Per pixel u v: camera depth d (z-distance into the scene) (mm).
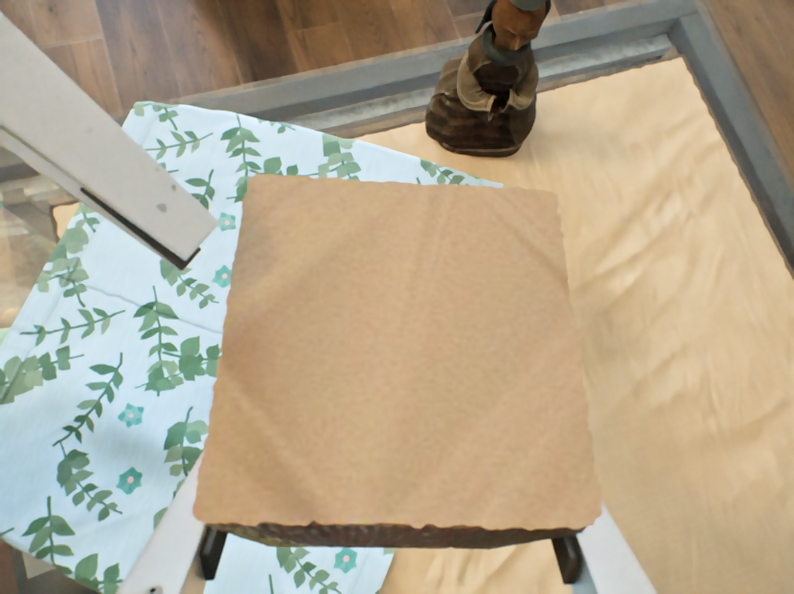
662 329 461
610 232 479
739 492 433
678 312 466
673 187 495
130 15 1564
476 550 405
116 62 1525
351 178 463
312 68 1578
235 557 383
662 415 443
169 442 393
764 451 443
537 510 91
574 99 509
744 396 453
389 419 96
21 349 405
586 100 510
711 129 514
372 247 110
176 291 426
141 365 410
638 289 468
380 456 93
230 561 382
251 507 88
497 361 102
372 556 393
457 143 465
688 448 438
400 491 91
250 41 1581
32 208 479
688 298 470
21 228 1388
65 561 375
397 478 92
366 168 466
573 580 110
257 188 114
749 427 447
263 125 468
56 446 392
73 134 86
